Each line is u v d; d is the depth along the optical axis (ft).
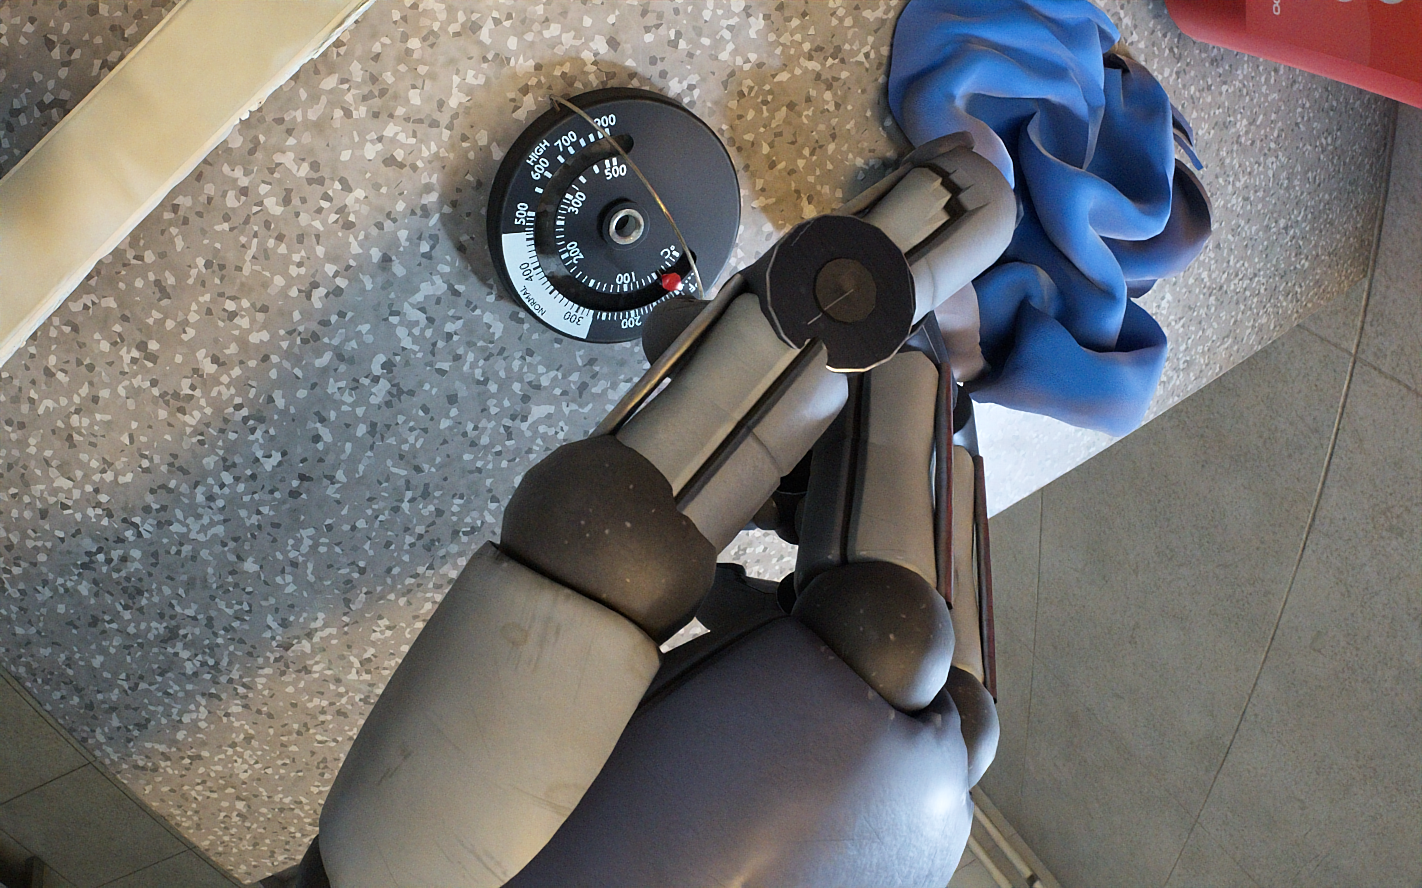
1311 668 1.873
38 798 3.741
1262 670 2.066
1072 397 0.798
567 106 0.615
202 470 0.628
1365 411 1.474
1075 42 0.686
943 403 0.353
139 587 0.644
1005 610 3.477
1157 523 2.305
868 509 0.300
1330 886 2.007
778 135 0.718
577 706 0.240
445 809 0.224
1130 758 2.938
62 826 3.897
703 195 0.685
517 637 0.245
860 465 0.315
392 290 0.638
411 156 0.595
